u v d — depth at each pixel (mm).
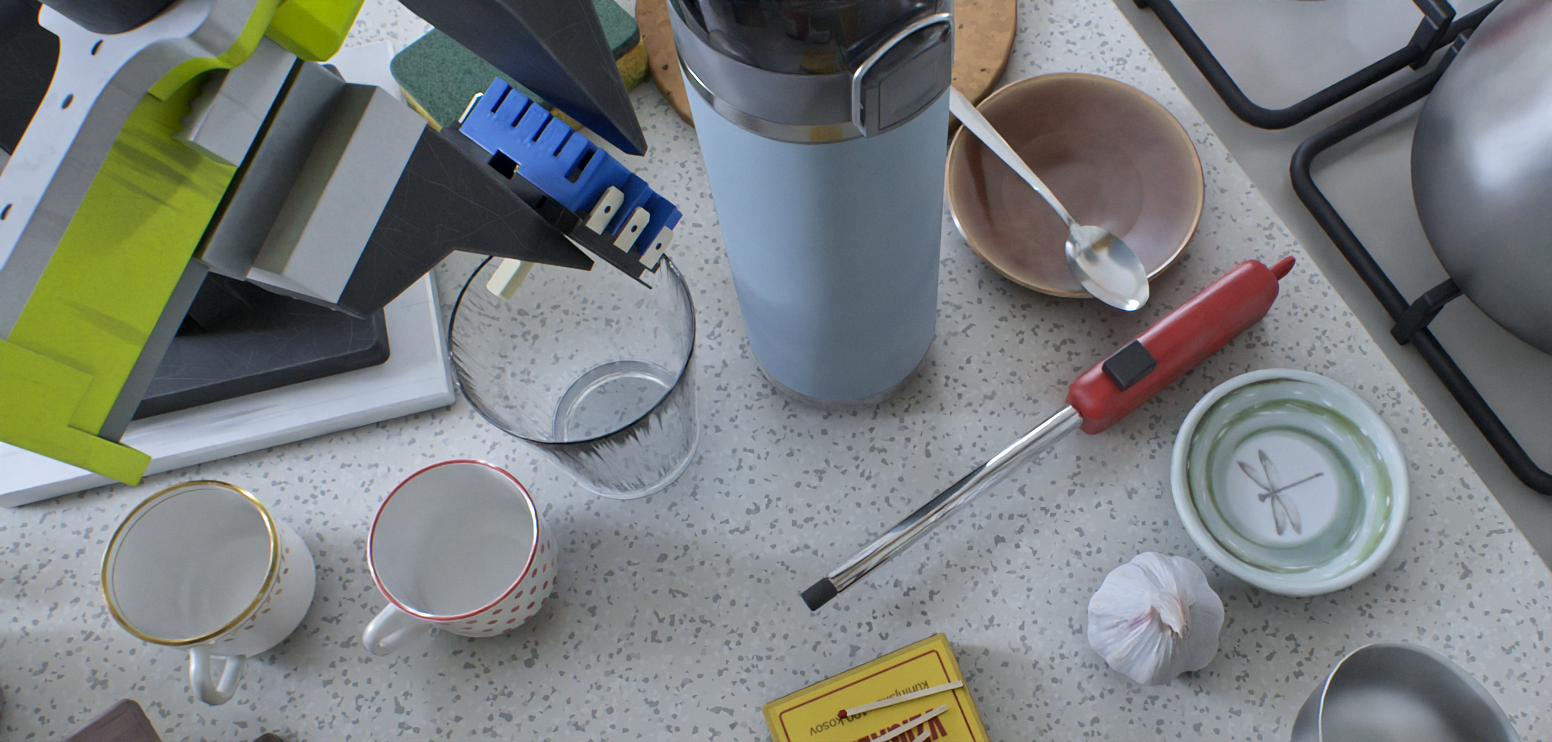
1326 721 453
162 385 511
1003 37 598
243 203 221
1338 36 675
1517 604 523
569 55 262
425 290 545
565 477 531
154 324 215
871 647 511
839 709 481
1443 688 450
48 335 202
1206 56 649
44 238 199
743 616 514
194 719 495
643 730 498
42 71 396
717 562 521
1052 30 612
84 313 206
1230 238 577
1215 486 527
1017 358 554
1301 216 639
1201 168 570
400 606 458
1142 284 541
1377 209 641
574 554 521
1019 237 564
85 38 210
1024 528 529
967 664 510
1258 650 514
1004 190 574
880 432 541
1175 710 506
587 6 263
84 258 204
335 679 501
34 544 516
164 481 526
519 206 263
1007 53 595
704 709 501
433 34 564
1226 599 521
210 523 499
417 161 236
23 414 201
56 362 203
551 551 490
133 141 206
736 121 354
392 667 504
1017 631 515
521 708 500
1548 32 510
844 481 534
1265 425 537
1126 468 539
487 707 499
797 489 532
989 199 569
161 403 515
